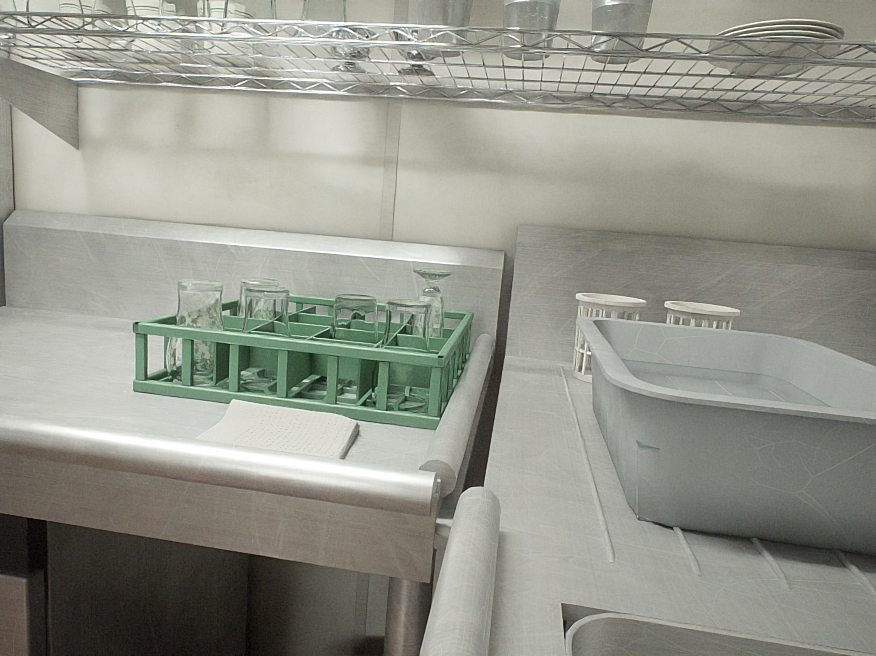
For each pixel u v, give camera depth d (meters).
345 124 1.160
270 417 0.673
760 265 1.043
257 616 1.355
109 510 0.521
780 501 0.477
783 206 1.065
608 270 1.083
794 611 0.400
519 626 0.363
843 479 0.464
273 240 1.186
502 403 0.823
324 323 1.028
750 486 0.478
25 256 1.258
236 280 1.194
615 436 0.596
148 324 0.761
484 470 1.222
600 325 0.828
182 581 0.994
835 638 0.375
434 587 1.278
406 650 0.536
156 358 0.953
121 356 0.948
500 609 0.378
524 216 1.135
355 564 0.493
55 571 0.701
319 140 1.173
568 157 1.108
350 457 0.623
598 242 1.089
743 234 1.082
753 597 0.412
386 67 1.133
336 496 0.473
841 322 1.037
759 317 1.056
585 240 1.094
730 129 1.059
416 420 0.725
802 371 0.743
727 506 0.485
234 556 1.185
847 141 1.035
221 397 0.760
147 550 0.884
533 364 1.079
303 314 1.032
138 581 0.869
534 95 1.100
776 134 1.050
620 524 0.502
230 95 1.186
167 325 0.760
